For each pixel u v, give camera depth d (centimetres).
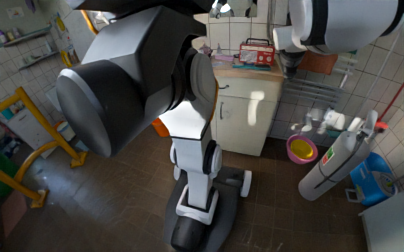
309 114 105.1
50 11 99.9
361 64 60.6
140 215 91.4
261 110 83.8
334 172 56.2
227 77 76.8
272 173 108.7
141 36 11.3
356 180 80.6
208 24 85.8
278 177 104.9
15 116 96.2
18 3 68.7
